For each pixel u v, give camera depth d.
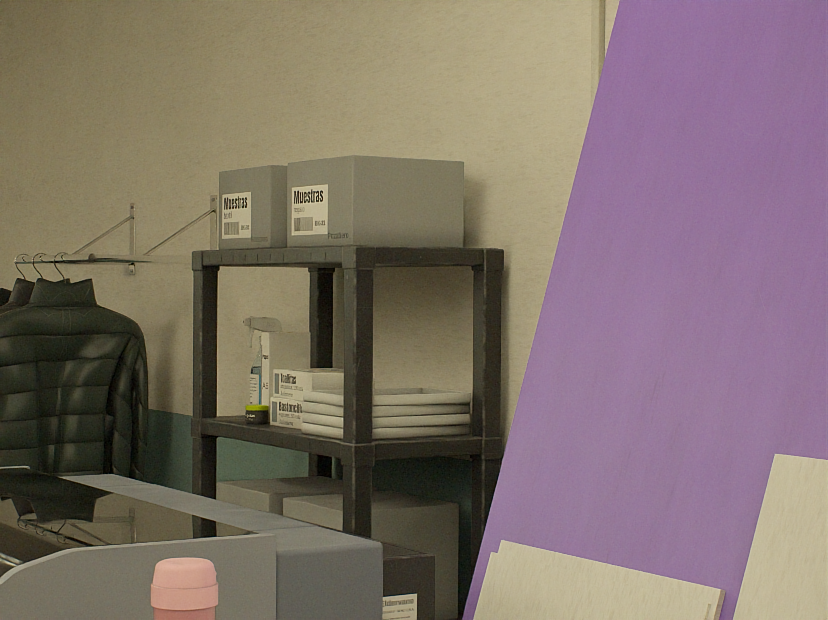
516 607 2.762
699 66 2.813
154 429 5.056
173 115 4.937
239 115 4.570
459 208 3.508
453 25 3.681
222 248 3.870
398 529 3.451
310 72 4.231
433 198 3.472
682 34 2.877
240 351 4.566
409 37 3.834
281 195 3.671
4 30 6.217
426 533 3.488
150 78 5.079
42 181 5.876
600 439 2.739
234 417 3.926
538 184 3.418
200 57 4.780
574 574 2.668
